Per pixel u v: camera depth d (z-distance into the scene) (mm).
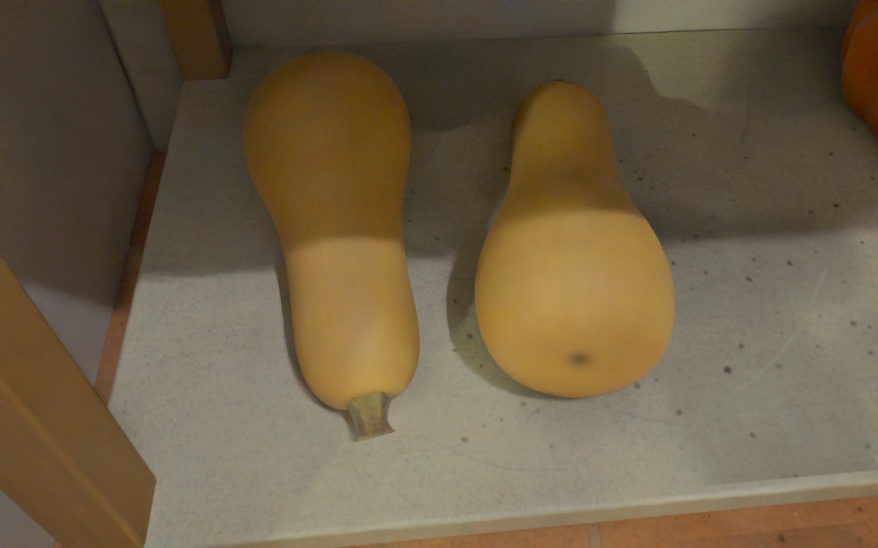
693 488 410
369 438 395
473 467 414
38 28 503
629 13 652
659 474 415
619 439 427
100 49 604
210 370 446
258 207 525
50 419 292
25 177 477
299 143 450
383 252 433
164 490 401
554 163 462
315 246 428
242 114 583
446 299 482
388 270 428
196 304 474
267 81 482
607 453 421
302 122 454
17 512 450
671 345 466
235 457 414
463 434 426
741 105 607
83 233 558
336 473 410
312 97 461
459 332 467
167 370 445
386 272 426
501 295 393
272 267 494
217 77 606
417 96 602
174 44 579
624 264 386
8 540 439
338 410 433
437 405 436
